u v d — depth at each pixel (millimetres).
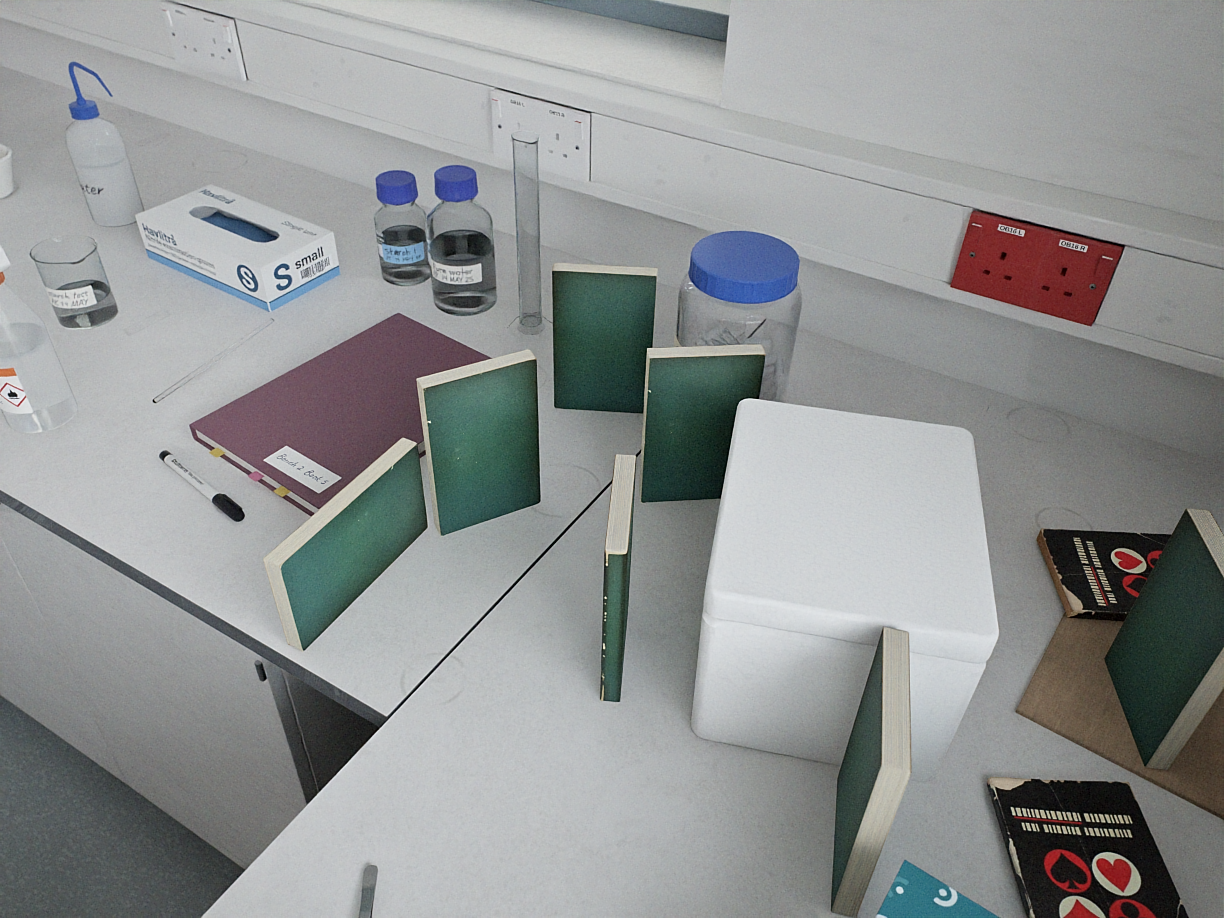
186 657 1148
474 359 1175
